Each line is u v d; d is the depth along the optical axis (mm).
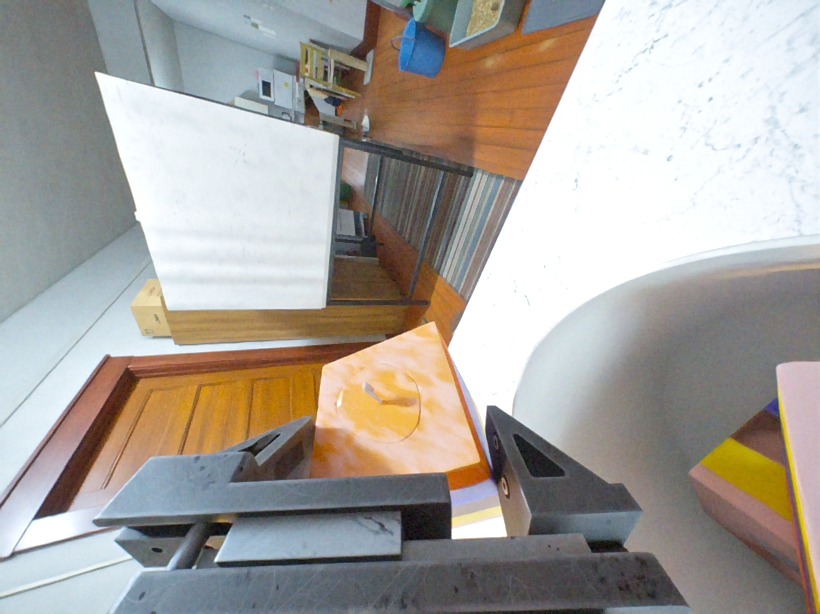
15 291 1895
